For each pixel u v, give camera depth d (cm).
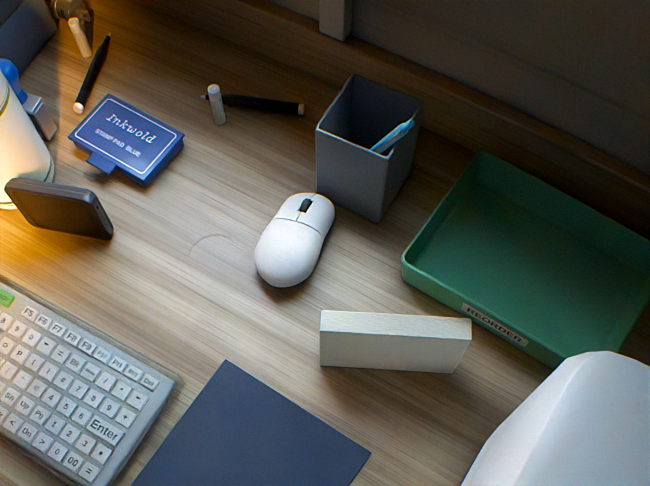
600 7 42.9
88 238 62.8
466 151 61.6
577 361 36.5
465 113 57.5
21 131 56.6
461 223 59.5
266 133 63.9
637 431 33.9
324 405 57.1
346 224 60.8
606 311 56.5
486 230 59.1
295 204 58.2
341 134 58.5
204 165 63.6
